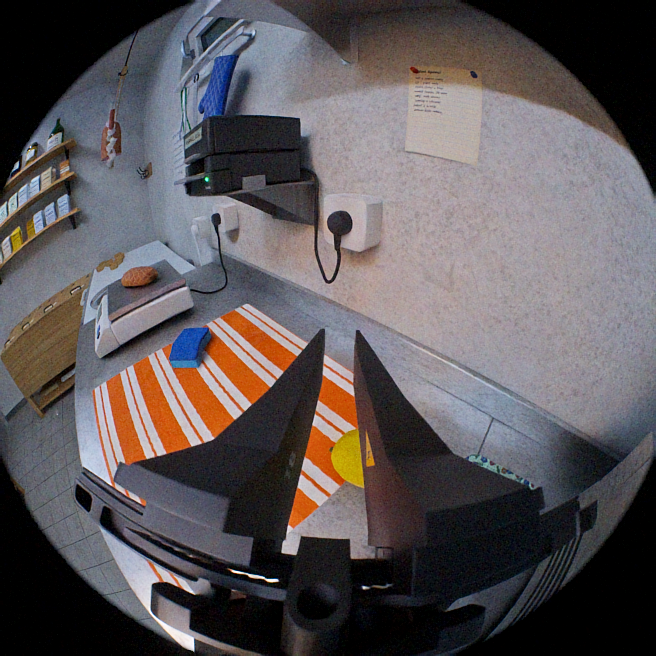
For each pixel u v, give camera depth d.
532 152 0.157
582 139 0.089
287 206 0.396
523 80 0.096
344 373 0.433
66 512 0.451
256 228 0.612
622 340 0.140
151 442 0.292
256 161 0.308
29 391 0.794
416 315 0.397
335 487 0.268
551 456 0.246
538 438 0.274
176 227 1.196
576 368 0.214
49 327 0.956
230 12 0.088
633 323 0.119
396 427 0.056
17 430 0.619
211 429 0.330
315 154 0.377
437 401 0.376
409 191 0.305
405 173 0.294
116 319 0.443
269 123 0.285
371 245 0.369
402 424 0.057
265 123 0.280
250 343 0.497
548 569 0.071
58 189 0.820
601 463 0.162
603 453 0.161
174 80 0.569
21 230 0.605
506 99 0.135
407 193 0.308
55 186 0.730
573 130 0.092
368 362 0.079
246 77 0.358
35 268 0.900
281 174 0.351
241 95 0.403
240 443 0.051
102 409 0.321
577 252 0.171
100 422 0.297
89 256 1.385
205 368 0.435
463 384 0.359
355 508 0.245
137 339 0.501
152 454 0.276
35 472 0.487
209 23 0.266
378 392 0.067
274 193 0.364
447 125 0.212
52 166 0.627
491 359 0.324
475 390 0.345
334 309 0.507
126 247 1.667
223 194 0.304
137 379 0.396
